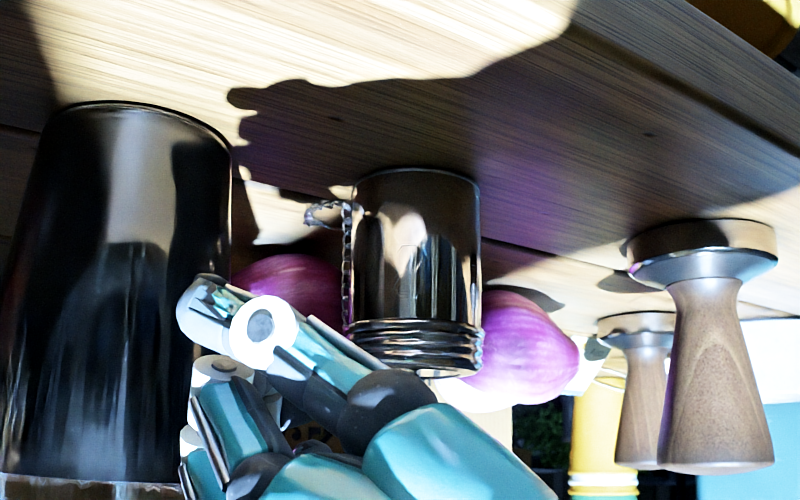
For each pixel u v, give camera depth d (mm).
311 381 99
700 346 253
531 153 202
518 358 328
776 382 413
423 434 88
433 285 203
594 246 289
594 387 752
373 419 93
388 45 150
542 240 283
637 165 207
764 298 376
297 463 91
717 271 255
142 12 138
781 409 689
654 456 395
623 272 334
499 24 141
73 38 146
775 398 491
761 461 235
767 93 189
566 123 183
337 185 230
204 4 135
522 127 186
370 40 148
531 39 146
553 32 143
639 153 199
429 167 212
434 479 83
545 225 264
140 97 173
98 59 155
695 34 172
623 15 154
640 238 267
